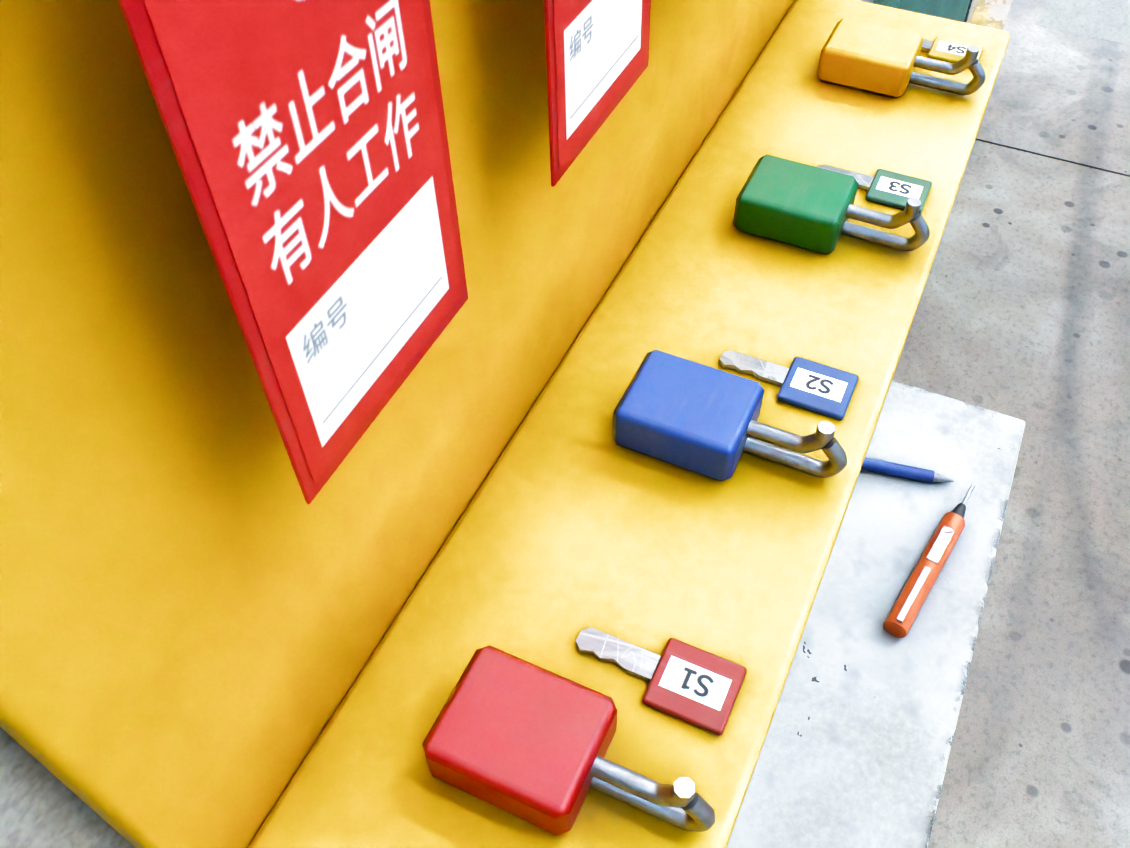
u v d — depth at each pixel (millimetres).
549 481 360
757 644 317
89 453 175
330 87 172
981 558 698
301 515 250
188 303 186
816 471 355
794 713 627
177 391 192
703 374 366
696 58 440
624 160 394
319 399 202
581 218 370
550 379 394
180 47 138
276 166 166
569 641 319
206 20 141
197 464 205
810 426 375
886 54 506
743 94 520
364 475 275
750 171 477
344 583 285
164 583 207
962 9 2495
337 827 283
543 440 373
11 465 160
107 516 185
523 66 284
